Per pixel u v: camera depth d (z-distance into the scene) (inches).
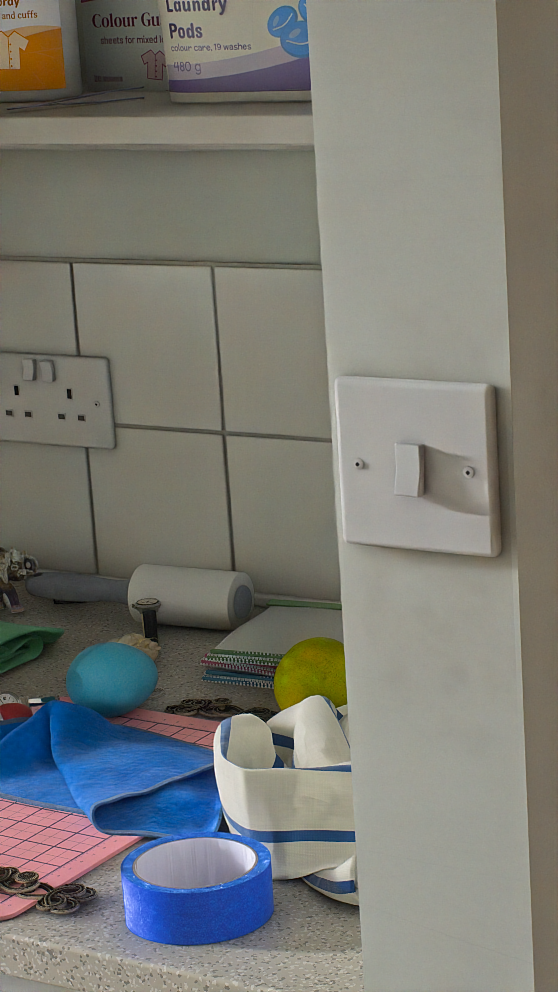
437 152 43.67
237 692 74.79
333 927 57.57
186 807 64.72
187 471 83.82
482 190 43.40
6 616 84.31
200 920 56.87
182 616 80.90
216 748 62.49
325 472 80.88
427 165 43.84
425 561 46.03
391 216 44.49
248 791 60.29
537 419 45.29
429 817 47.49
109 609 84.34
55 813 65.50
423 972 48.54
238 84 70.19
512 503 44.72
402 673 46.95
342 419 45.76
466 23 42.72
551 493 46.13
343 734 63.03
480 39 42.66
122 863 58.67
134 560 86.02
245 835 60.77
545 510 45.94
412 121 43.77
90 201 83.53
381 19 43.57
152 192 82.10
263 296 80.36
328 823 60.58
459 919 47.75
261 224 80.18
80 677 71.58
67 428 85.63
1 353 86.38
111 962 56.82
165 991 56.18
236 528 83.36
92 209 83.57
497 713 46.06
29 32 74.85
